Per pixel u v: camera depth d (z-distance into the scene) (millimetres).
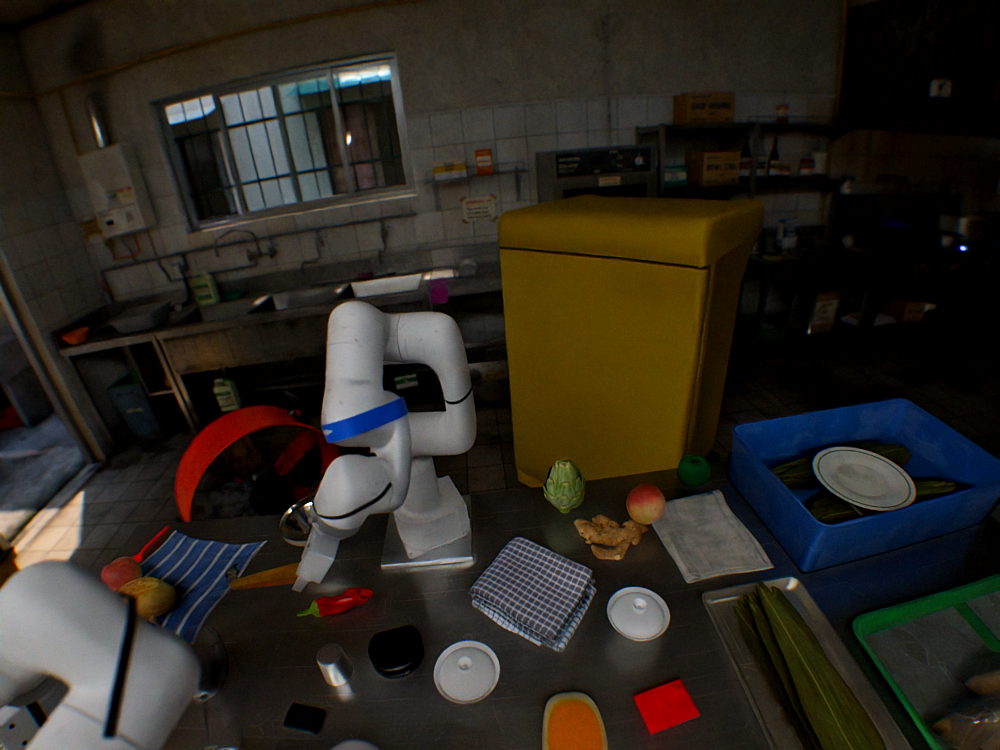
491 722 606
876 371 2835
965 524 739
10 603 241
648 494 860
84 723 237
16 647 237
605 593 779
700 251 1237
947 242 2578
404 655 678
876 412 960
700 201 1595
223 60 2400
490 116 2673
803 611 683
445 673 629
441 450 797
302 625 778
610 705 608
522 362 1935
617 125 2726
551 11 2397
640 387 1567
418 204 2907
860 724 484
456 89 2588
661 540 862
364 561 904
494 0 2357
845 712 503
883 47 2178
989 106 2447
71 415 2713
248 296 3010
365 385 594
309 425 1788
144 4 2187
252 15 2297
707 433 1906
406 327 675
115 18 2200
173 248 2918
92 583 284
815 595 704
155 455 2892
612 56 2528
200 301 2948
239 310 2978
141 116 2496
